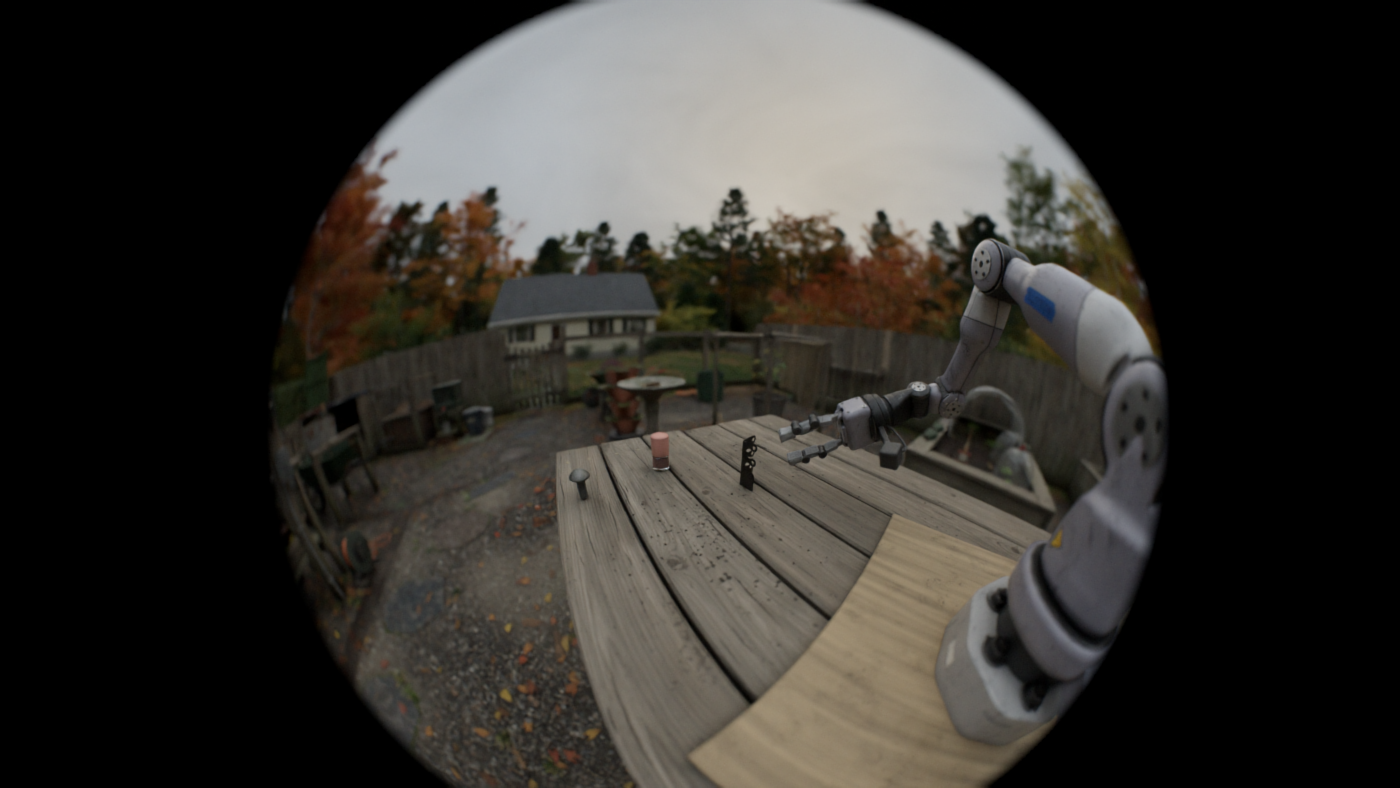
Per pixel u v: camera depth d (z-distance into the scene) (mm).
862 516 309
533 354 3506
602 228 25717
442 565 739
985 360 2069
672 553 254
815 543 268
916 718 57
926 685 78
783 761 56
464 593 665
